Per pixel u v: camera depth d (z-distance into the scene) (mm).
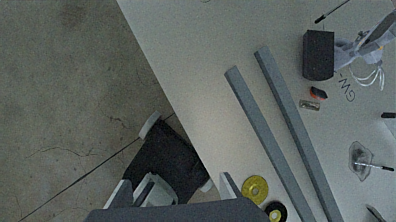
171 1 649
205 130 654
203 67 655
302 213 635
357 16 695
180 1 651
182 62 651
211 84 656
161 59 646
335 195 685
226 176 163
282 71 673
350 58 604
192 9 653
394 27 422
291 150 674
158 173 1266
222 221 92
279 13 673
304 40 655
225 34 660
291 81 675
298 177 675
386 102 701
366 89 696
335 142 686
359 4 695
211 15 657
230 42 661
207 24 656
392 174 702
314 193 680
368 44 462
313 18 682
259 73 667
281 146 671
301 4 679
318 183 639
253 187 656
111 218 94
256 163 665
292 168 674
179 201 1274
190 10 653
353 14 693
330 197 642
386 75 702
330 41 613
